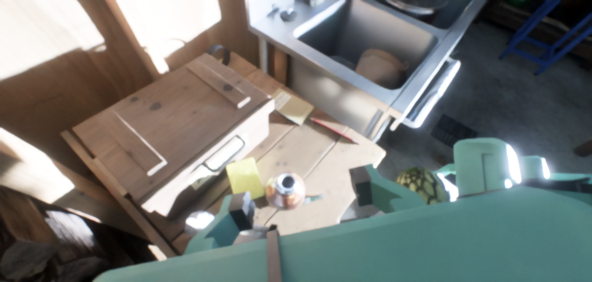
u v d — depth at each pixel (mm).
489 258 70
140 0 626
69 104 636
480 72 2240
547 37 2415
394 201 106
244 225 138
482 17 2643
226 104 528
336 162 655
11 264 292
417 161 1644
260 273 85
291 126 711
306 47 796
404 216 90
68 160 722
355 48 1160
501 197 86
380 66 951
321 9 935
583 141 1864
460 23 958
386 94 703
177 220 541
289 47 790
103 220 504
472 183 373
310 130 708
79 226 437
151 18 674
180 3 714
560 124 1946
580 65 2404
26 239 289
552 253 67
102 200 477
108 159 436
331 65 755
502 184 339
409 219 88
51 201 387
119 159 437
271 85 798
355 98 812
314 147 676
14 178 326
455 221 82
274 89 789
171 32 744
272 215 570
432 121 1856
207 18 816
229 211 132
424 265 73
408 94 710
